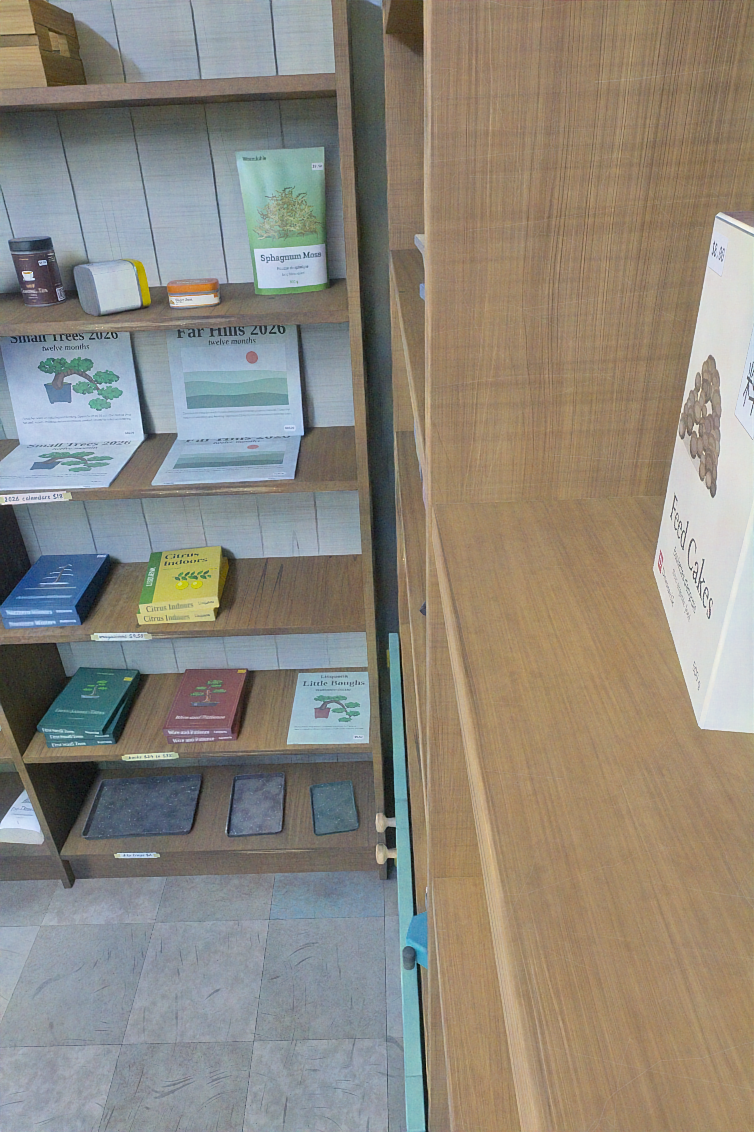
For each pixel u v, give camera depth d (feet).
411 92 3.509
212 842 6.632
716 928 0.589
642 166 1.013
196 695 6.316
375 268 5.182
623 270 1.081
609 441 1.215
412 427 4.353
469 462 1.234
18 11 3.607
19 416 5.431
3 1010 5.884
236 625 5.373
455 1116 1.345
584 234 1.057
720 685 0.744
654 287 1.093
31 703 6.172
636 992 0.549
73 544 6.152
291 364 5.284
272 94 3.827
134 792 7.166
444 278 1.086
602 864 0.644
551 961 0.572
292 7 4.334
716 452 0.766
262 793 7.089
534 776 0.733
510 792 0.717
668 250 1.068
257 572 6.006
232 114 4.605
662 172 1.017
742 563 0.675
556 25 0.934
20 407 5.410
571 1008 0.541
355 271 4.105
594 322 1.119
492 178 1.020
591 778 0.728
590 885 0.627
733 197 1.033
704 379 0.828
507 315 1.113
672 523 0.945
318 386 5.479
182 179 4.786
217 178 4.784
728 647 0.720
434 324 1.120
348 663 6.790
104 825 6.836
